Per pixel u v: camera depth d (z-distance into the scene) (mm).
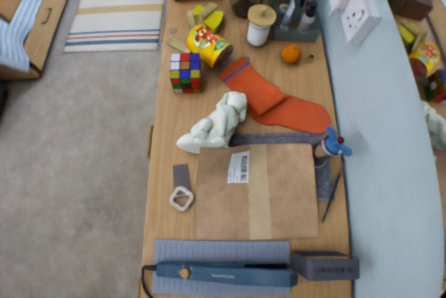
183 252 496
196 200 520
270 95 583
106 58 1528
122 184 1290
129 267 1166
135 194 1275
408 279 332
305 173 533
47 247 1182
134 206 1256
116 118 1403
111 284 1139
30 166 1312
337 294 473
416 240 329
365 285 450
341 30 579
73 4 1681
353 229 517
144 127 1387
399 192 378
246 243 503
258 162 543
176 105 599
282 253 497
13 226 1208
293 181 535
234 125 522
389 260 387
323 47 656
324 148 465
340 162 559
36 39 1352
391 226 392
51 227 1214
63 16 1646
